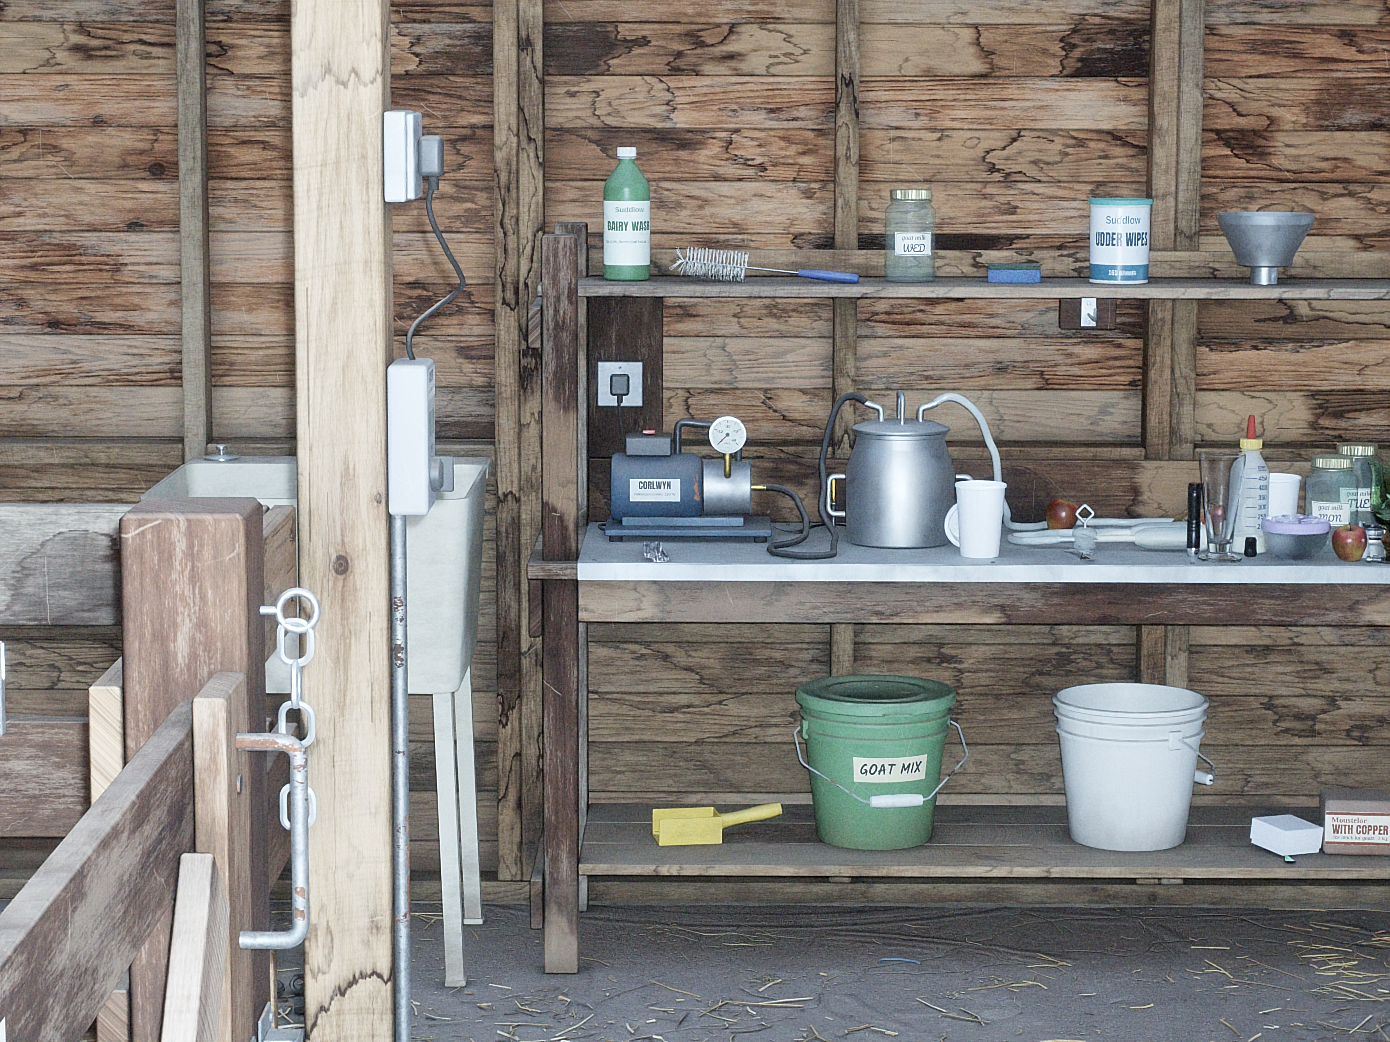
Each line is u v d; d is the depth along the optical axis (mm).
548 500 5561
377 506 3201
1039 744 6209
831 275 5791
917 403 6115
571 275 5506
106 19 6028
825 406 6117
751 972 5696
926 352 6101
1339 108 6029
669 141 6049
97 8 6026
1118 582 5577
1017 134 6041
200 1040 2057
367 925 3261
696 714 6205
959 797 6221
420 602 5483
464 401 6122
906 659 6183
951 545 5755
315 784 3241
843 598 5585
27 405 6131
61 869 1778
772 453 6040
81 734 3212
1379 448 6043
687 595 5587
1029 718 6200
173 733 2139
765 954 5812
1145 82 6026
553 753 5623
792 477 6019
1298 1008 5489
